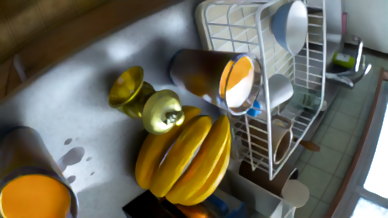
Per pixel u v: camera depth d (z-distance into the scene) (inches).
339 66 39.76
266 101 13.68
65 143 10.39
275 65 21.02
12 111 8.03
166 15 12.33
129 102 9.37
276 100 17.91
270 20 17.77
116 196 13.65
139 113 10.74
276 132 17.88
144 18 11.49
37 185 5.84
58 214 6.58
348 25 40.08
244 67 11.45
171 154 12.77
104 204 13.13
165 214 13.67
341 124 29.58
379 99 33.26
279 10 16.26
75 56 9.60
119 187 13.63
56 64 9.16
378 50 39.59
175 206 15.76
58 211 6.56
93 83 10.67
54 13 31.77
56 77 9.23
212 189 14.43
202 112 16.93
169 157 12.74
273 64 21.94
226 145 15.47
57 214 6.55
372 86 33.69
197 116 15.16
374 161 26.99
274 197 17.68
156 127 9.85
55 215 6.49
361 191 22.77
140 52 11.99
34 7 28.79
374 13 35.63
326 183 23.39
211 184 14.30
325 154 26.62
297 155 27.09
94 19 20.61
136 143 13.63
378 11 34.56
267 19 19.04
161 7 12.39
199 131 13.58
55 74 9.16
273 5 19.13
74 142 10.77
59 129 10.00
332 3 37.78
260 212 21.46
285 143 19.73
